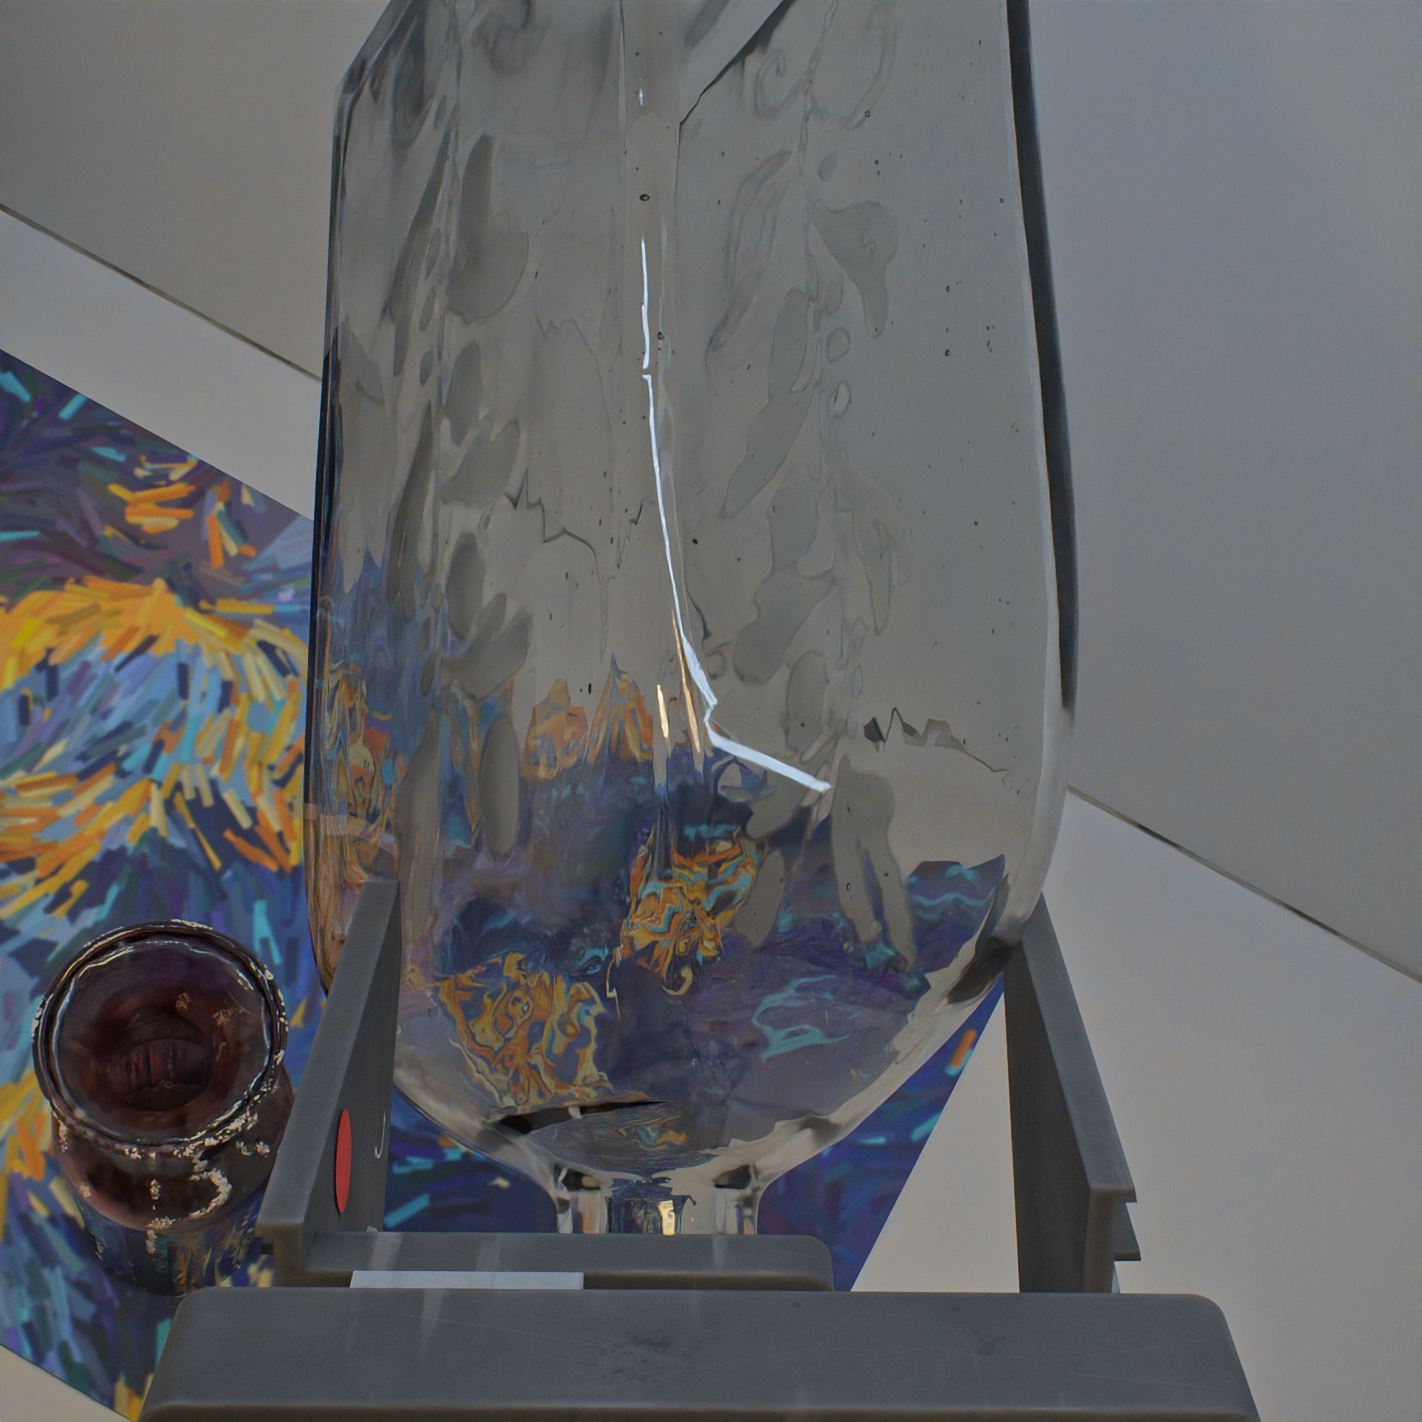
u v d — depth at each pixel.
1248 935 0.640
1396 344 0.452
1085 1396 0.214
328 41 0.538
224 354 0.666
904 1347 0.220
